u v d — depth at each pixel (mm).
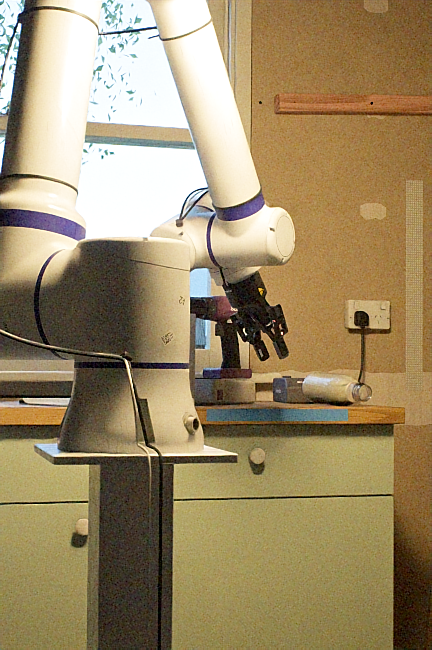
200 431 1566
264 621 2340
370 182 2999
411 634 2981
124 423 1495
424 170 3043
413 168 3034
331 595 2382
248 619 2331
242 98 2909
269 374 2851
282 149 2936
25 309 1587
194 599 2302
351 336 2968
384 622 2412
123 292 1518
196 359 2884
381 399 2983
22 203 1639
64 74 1705
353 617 2393
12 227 1632
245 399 2535
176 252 1550
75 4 1729
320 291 2949
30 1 1740
